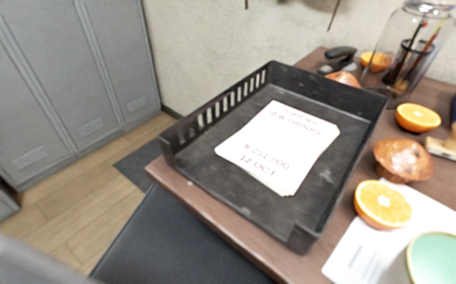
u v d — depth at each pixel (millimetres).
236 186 365
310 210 339
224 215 334
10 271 124
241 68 1057
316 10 746
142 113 1561
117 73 1299
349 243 310
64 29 1020
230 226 322
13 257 141
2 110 981
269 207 341
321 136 446
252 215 331
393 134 473
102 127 1378
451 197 368
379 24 664
